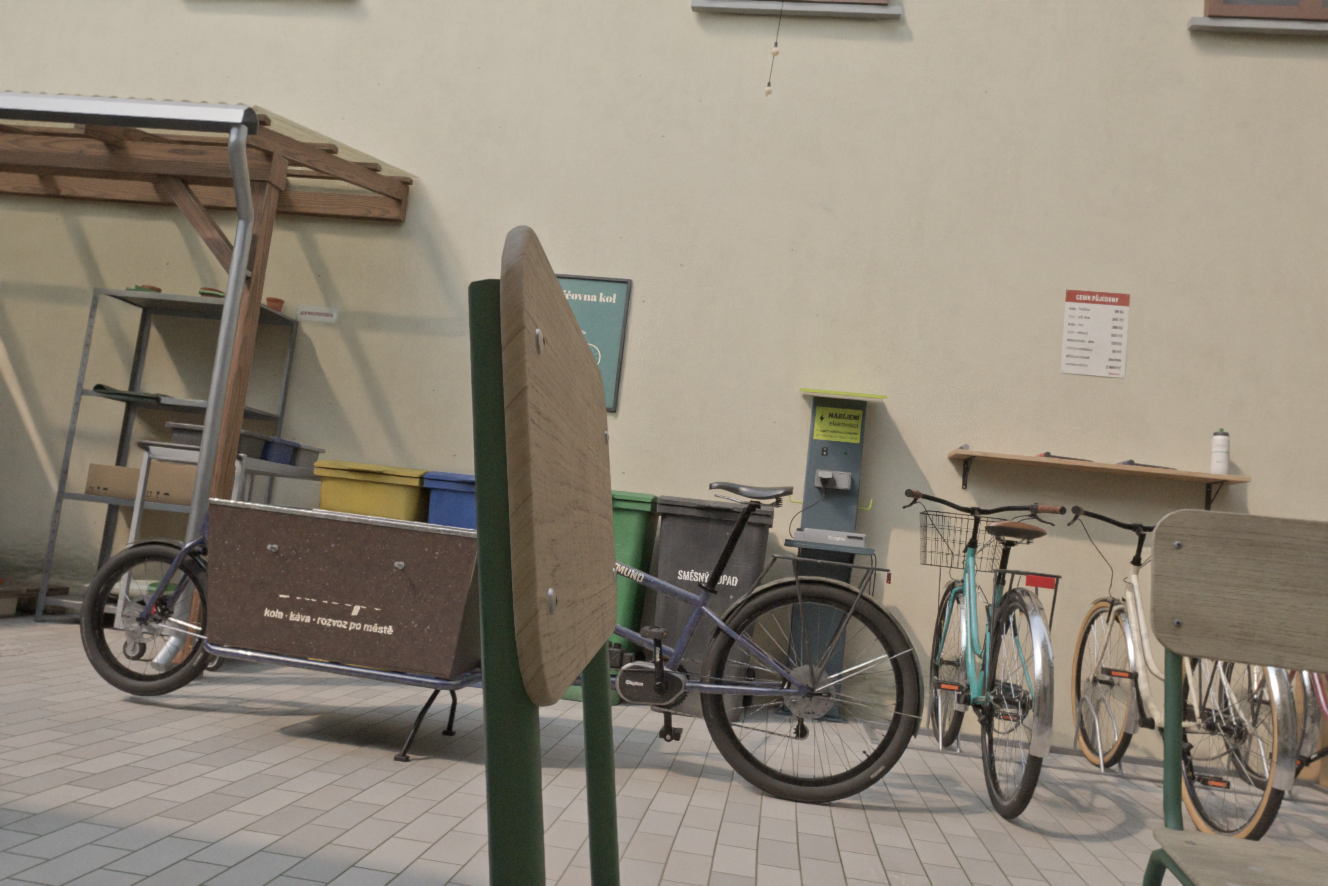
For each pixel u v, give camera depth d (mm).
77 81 5334
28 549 5037
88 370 5117
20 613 4752
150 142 4036
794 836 2437
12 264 5248
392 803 2333
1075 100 4648
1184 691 3163
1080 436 4461
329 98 5134
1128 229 4545
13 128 4164
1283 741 2519
